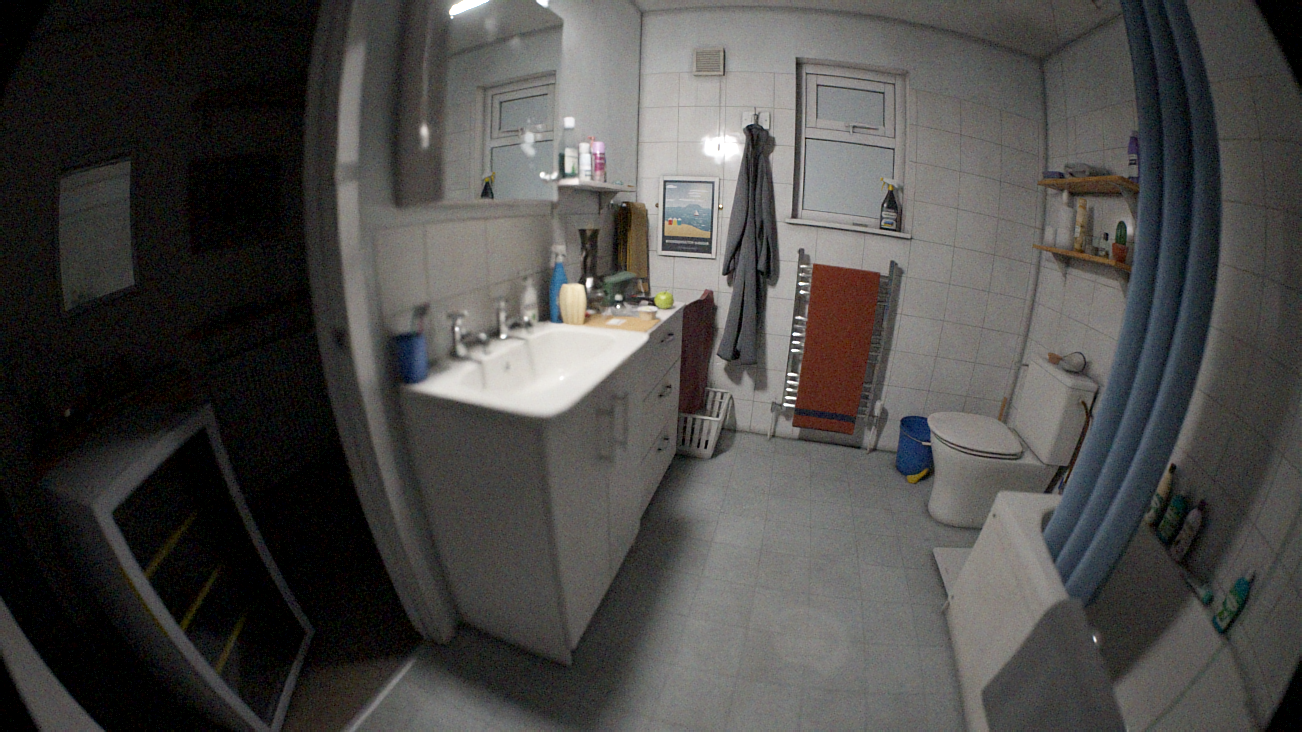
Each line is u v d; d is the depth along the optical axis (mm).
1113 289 1086
